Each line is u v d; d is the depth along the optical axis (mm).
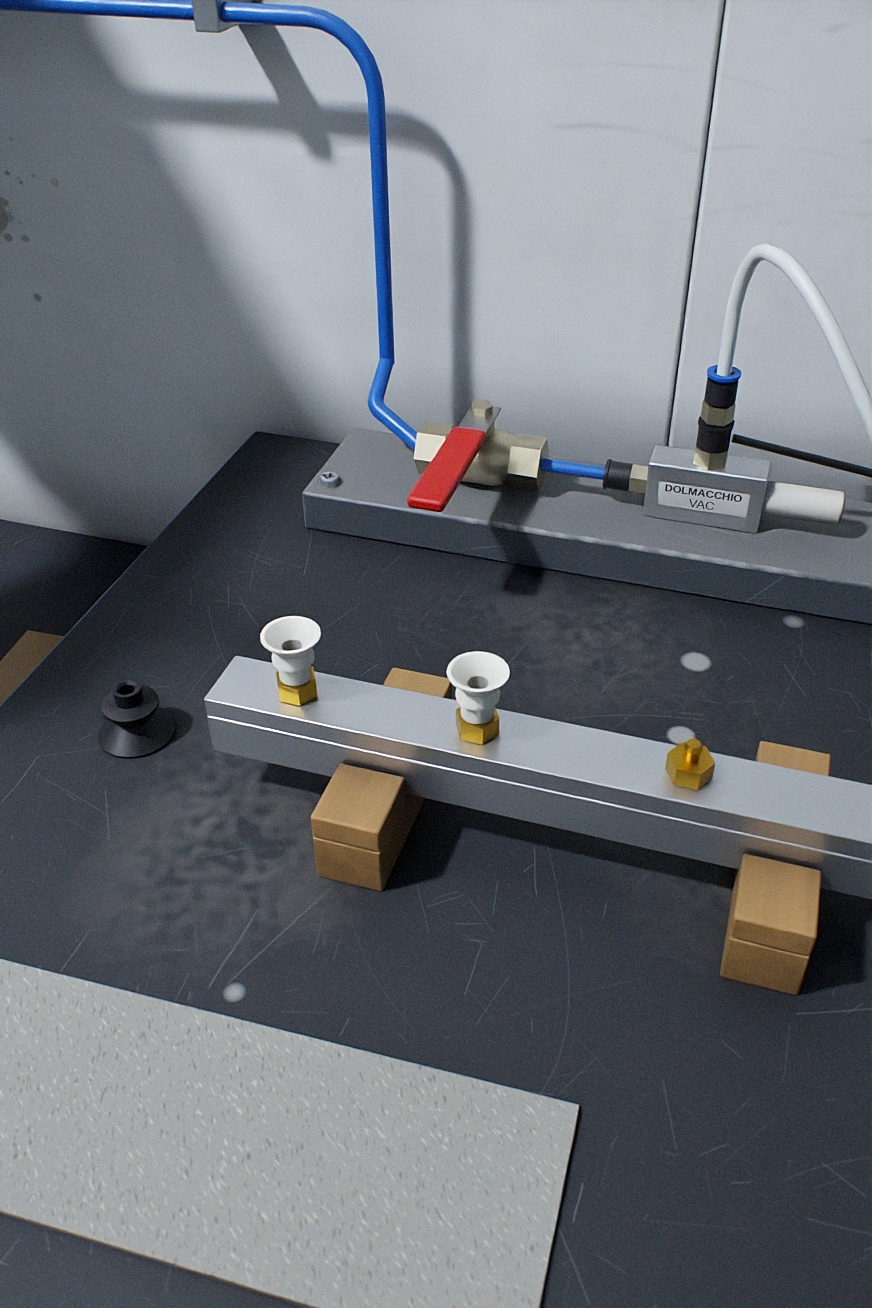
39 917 376
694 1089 327
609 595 513
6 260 638
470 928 371
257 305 607
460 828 405
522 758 368
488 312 569
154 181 581
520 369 583
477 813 411
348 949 365
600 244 531
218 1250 291
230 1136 315
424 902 380
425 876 388
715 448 496
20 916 377
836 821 346
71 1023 343
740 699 457
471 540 531
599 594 514
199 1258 290
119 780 425
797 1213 299
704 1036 340
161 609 508
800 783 358
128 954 365
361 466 563
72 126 577
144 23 534
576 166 513
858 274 504
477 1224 296
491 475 532
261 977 357
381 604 509
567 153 511
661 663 475
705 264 522
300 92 531
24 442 718
